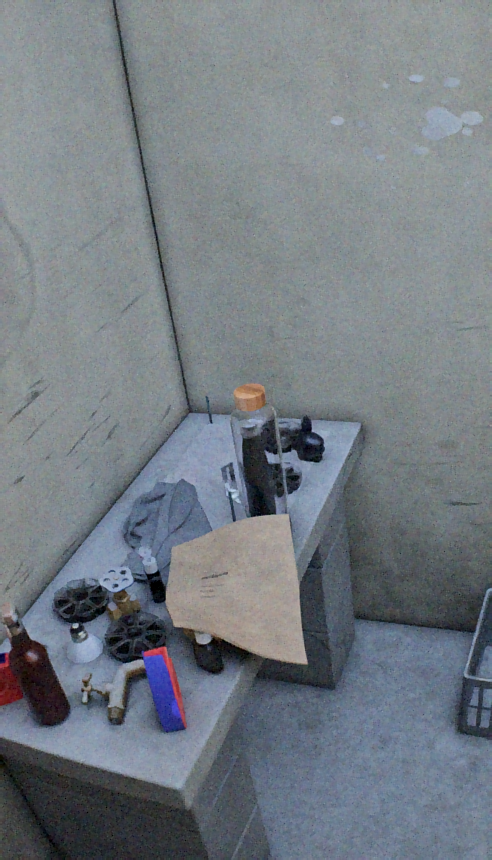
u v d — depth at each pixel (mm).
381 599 2045
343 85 1414
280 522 1344
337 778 1670
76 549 1526
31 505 1384
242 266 1696
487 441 1698
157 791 1030
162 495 1611
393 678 1907
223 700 1139
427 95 1367
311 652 1861
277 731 1817
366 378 1729
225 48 1451
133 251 1653
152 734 1097
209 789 1199
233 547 1325
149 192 1680
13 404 1320
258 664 1253
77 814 1313
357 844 1508
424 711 1798
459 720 1753
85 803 1272
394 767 1670
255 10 1389
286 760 1737
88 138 1456
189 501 1580
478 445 1712
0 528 1305
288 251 1639
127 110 1576
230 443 1785
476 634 1724
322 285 1652
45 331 1390
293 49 1408
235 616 1235
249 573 1291
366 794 1618
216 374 1866
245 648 1154
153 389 1778
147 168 1651
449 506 1821
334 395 1781
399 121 1413
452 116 1371
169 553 1446
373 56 1363
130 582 1273
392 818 1551
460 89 1339
